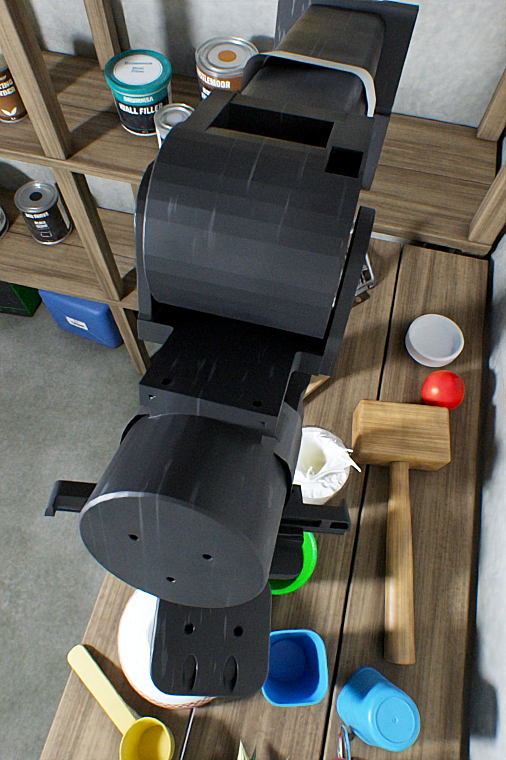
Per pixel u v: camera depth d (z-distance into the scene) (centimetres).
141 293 17.4
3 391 160.6
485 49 83.7
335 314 16.5
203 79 83.3
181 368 16.2
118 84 83.3
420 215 84.3
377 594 59.2
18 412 157.6
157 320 18.0
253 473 15.1
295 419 18.3
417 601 58.9
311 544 51.6
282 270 14.4
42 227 127.9
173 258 14.9
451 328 72.6
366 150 15.0
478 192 86.9
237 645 19.6
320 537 61.9
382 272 80.1
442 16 81.0
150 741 52.0
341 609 58.4
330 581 59.7
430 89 91.5
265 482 15.4
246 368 16.6
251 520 14.2
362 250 15.1
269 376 16.4
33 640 130.0
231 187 14.0
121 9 92.1
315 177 14.0
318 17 27.5
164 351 16.7
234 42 84.9
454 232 82.8
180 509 13.4
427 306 77.4
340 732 51.9
